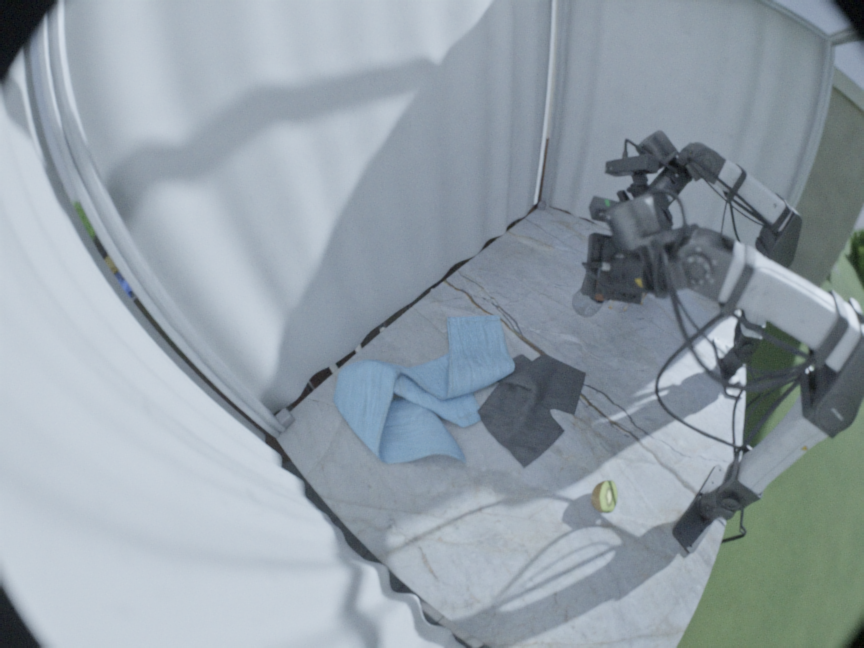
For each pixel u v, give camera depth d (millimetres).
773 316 187
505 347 671
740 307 219
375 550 407
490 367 598
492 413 563
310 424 564
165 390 212
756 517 804
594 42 601
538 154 965
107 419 99
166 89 171
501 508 449
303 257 467
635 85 617
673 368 603
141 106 154
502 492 468
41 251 68
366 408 546
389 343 697
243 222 361
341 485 482
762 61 261
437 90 489
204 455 208
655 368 608
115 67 92
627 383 590
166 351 303
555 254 911
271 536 218
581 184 988
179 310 309
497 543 410
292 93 303
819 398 144
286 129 327
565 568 369
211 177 290
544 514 435
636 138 741
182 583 65
